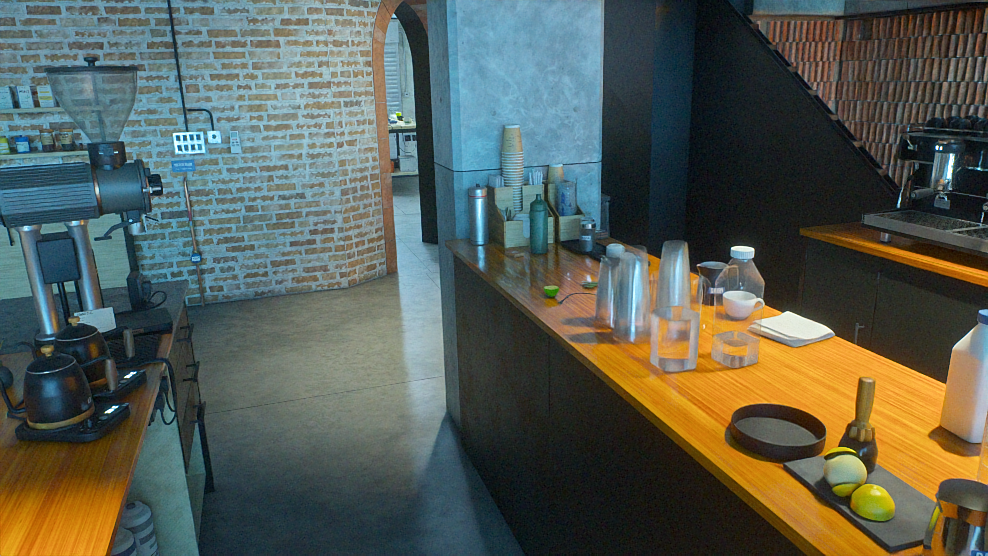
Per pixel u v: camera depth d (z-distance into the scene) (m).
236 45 4.893
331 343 4.436
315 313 5.006
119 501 1.261
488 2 2.732
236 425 3.416
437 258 6.420
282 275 5.405
